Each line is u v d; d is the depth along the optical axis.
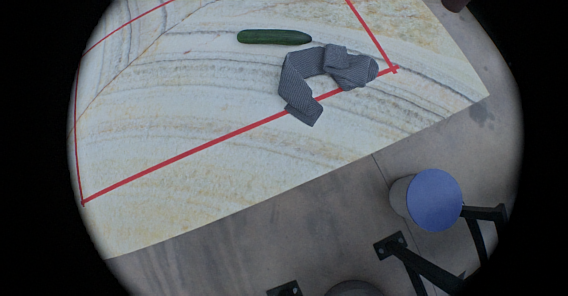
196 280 1.027
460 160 1.125
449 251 1.006
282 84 0.470
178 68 0.523
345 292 0.877
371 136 0.458
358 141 0.456
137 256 1.063
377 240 1.046
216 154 0.462
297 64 0.504
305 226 1.080
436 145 1.153
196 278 1.030
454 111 0.464
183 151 0.467
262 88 0.497
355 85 0.478
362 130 0.462
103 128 0.492
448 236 1.027
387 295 0.972
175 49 0.539
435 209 0.830
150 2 0.598
